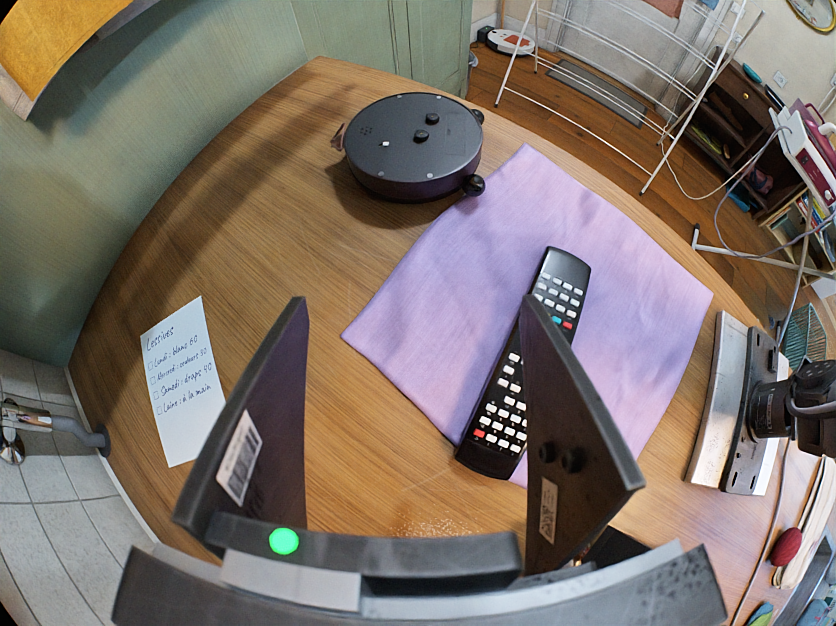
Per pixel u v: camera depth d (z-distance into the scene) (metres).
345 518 0.223
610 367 0.249
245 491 0.054
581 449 0.060
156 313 0.274
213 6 0.187
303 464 0.092
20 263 0.136
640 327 0.256
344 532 0.220
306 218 0.295
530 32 1.638
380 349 0.259
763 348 0.222
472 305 0.265
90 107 0.145
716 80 0.850
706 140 1.258
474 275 0.272
